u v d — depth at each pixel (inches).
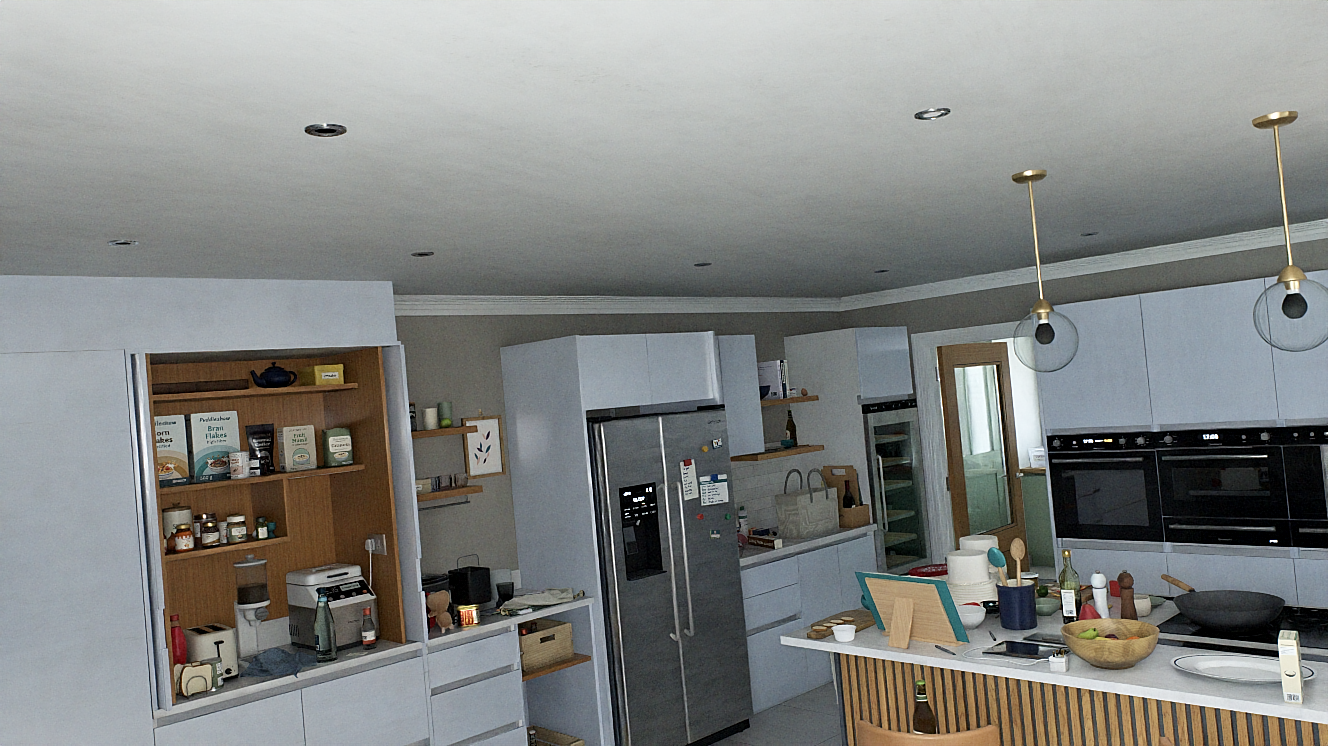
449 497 204.32
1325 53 86.00
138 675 141.06
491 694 179.98
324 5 57.94
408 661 169.43
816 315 292.12
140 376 141.93
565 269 179.34
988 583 154.66
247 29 60.39
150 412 146.05
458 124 84.03
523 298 216.21
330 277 163.67
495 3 59.83
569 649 196.06
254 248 132.02
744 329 270.09
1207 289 205.49
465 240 140.27
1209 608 138.62
